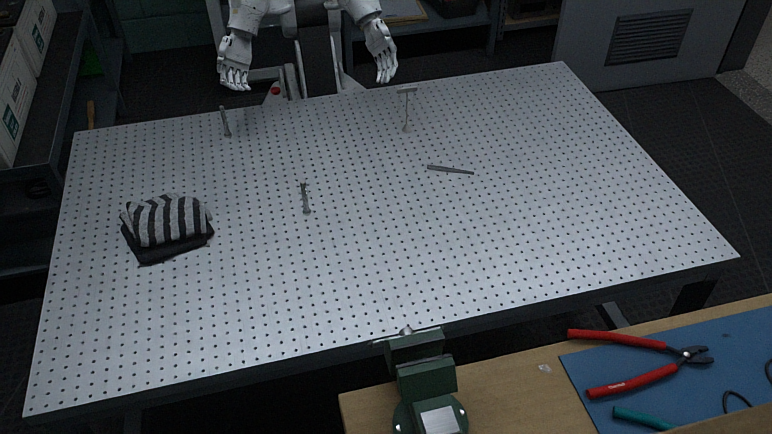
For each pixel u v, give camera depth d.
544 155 1.609
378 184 1.526
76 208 1.465
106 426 1.838
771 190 2.602
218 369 1.146
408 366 0.831
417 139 1.660
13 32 2.048
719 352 0.966
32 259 2.122
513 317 1.296
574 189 1.512
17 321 2.116
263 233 1.403
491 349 2.032
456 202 1.478
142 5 3.275
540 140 1.656
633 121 2.967
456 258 1.347
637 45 2.985
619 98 3.111
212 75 3.276
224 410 1.875
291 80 2.407
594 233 1.402
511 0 3.477
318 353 1.180
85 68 3.014
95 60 3.069
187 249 1.360
